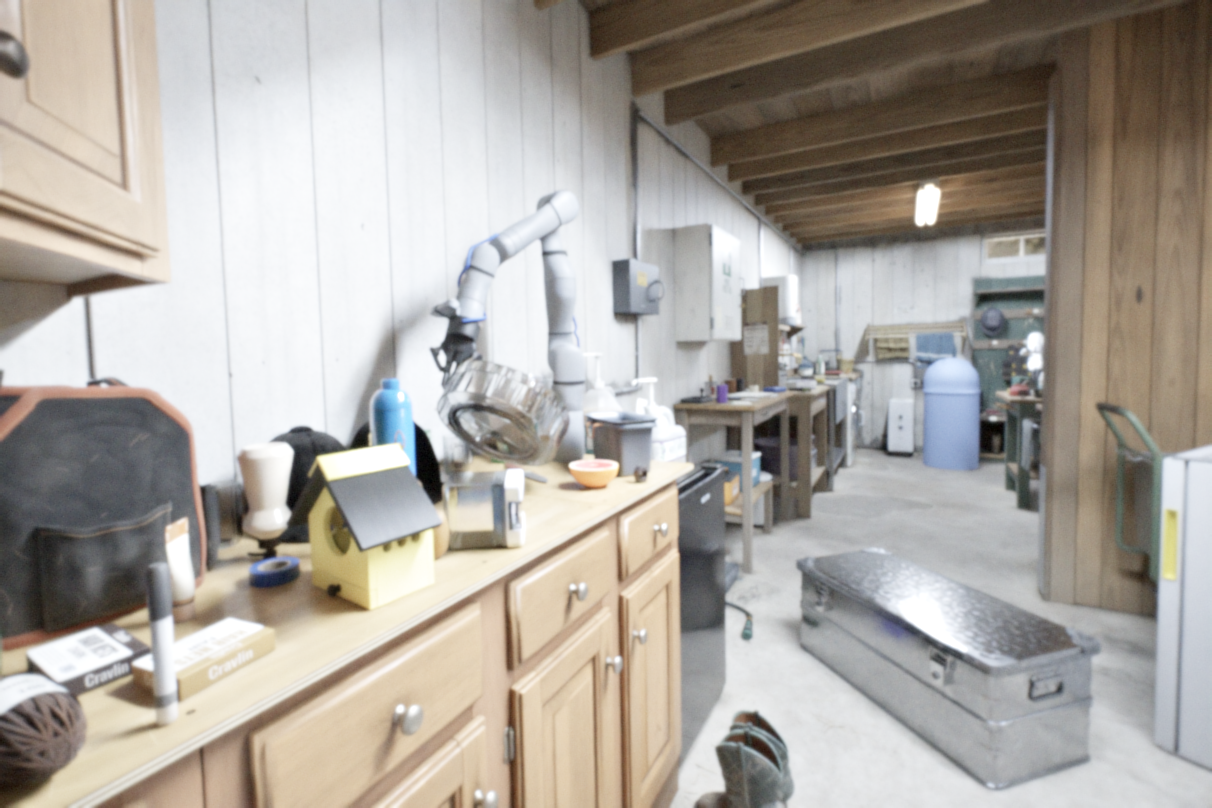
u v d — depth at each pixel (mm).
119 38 600
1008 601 2579
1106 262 2409
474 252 1327
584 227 2253
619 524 1165
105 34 563
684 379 3266
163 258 707
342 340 1295
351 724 589
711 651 1772
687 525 1569
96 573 625
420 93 1494
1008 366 5694
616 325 2506
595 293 2335
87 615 624
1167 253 2313
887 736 1704
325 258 1256
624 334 2577
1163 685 1606
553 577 923
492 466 1522
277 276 1161
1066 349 2491
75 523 633
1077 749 1570
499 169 1785
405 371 1458
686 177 3268
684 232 3065
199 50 1030
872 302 6406
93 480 649
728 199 4027
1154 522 1988
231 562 840
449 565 809
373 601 670
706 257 3011
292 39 1185
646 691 1262
